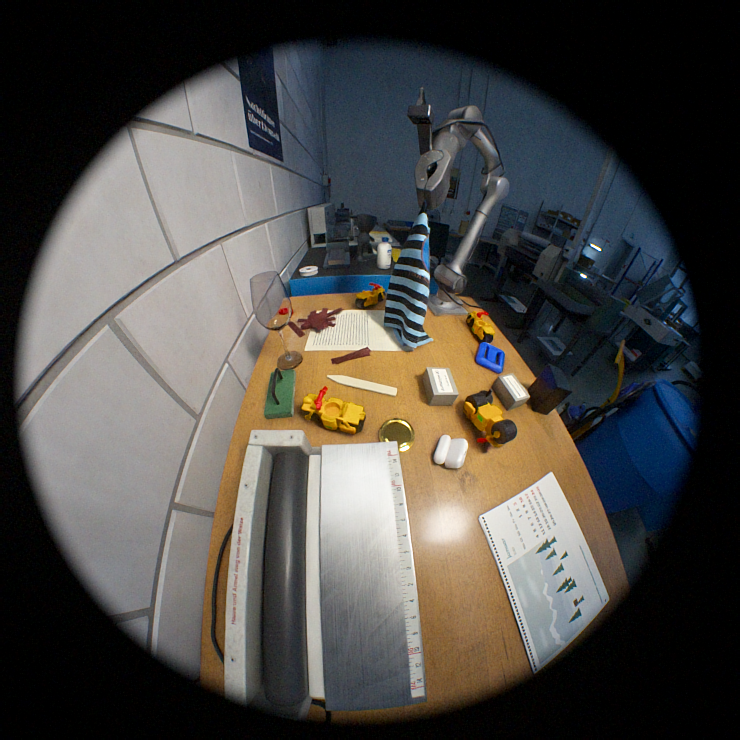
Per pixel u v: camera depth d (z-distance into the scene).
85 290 0.096
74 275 0.081
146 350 0.191
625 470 0.434
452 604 0.176
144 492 0.161
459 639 0.138
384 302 0.700
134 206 0.124
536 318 1.829
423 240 0.363
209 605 0.159
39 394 0.060
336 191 2.692
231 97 0.187
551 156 1.695
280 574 0.149
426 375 0.429
